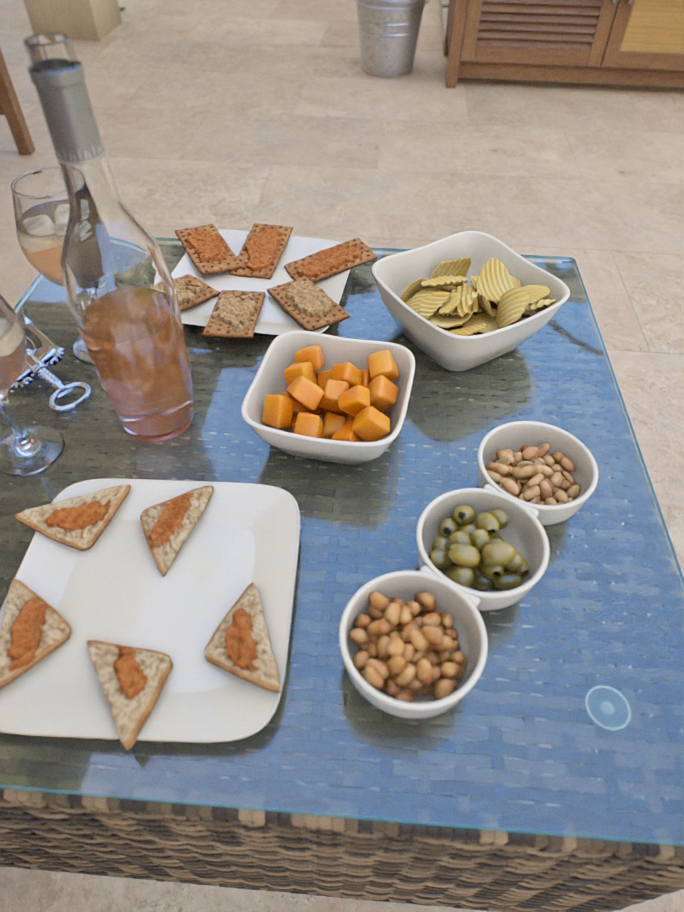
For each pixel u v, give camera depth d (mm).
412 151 1928
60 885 651
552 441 532
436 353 616
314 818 376
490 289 629
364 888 571
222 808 379
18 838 503
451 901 591
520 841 371
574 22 2127
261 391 554
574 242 1562
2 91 1746
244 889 651
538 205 1695
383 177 1801
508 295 606
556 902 549
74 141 388
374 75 2398
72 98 373
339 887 579
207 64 2481
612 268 1481
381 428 509
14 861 609
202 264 742
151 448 580
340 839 409
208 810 379
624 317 1347
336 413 567
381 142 1973
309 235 1571
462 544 437
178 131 2016
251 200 1696
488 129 2055
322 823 375
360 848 429
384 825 375
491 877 475
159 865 559
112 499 503
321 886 578
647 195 1743
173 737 382
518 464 516
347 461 534
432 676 390
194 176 1793
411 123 2082
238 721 391
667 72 2237
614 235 1588
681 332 1313
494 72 2288
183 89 2283
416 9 2236
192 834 427
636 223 1632
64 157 395
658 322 1336
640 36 2144
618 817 377
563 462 517
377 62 2356
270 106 2175
